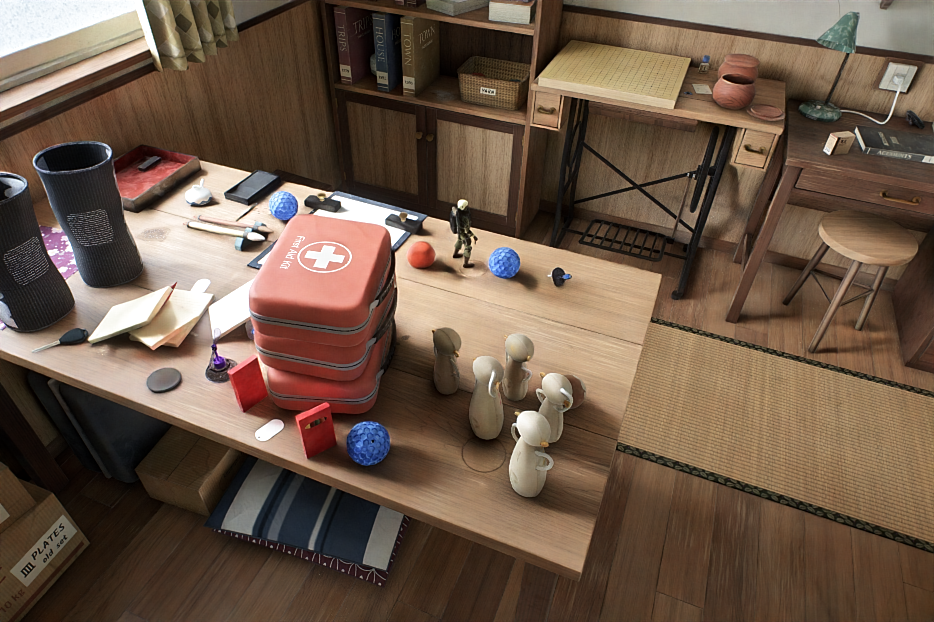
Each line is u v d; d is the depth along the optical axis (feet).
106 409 5.110
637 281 4.545
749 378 7.077
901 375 7.204
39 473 5.486
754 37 7.165
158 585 5.130
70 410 5.119
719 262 8.770
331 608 5.032
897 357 7.428
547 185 9.361
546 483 3.237
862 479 6.098
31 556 4.825
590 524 3.068
